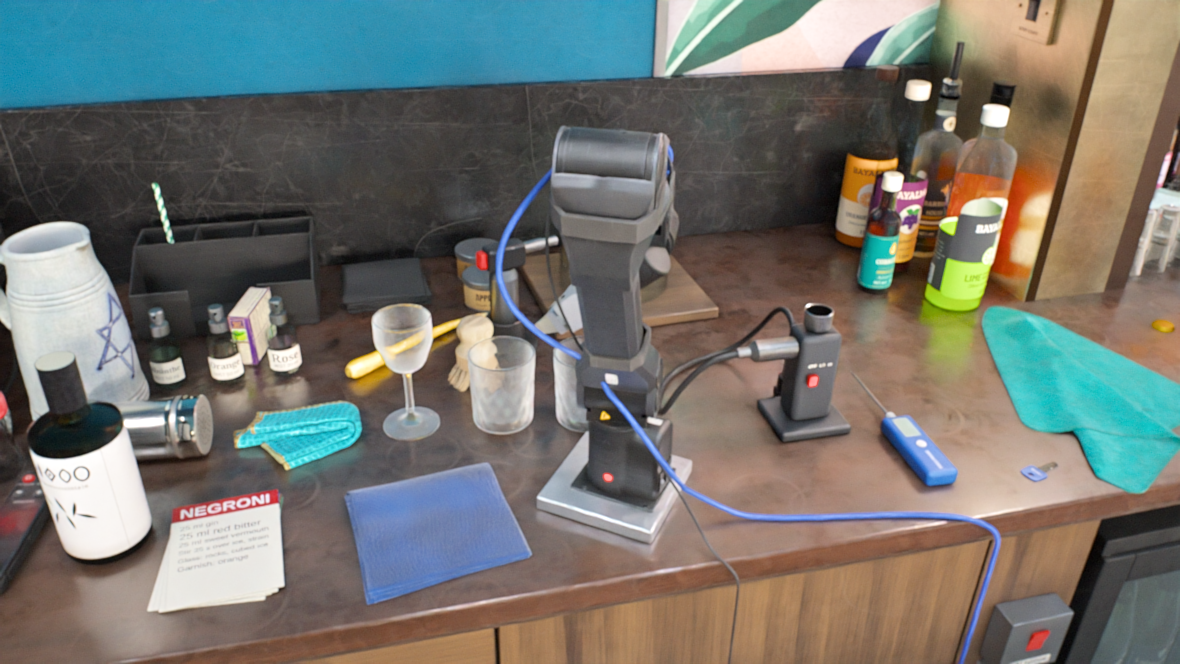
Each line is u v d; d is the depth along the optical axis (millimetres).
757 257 1547
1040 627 1094
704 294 1384
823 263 1530
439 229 1500
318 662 886
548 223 803
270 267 1353
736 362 1248
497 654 972
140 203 1366
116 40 1268
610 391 896
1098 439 1091
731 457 1063
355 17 1331
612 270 730
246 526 941
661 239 994
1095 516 1029
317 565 901
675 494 988
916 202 1434
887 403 1168
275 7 1299
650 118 1498
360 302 1351
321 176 1412
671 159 913
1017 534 1027
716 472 1038
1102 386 1188
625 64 1462
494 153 1462
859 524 967
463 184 1474
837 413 1125
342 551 918
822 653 1072
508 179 1488
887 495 1010
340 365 1223
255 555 905
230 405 1137
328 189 1425
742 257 1546
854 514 972
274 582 874
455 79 1408
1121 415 1138
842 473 1042
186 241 1366
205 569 887
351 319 1333
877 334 1323
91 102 1298
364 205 1451
